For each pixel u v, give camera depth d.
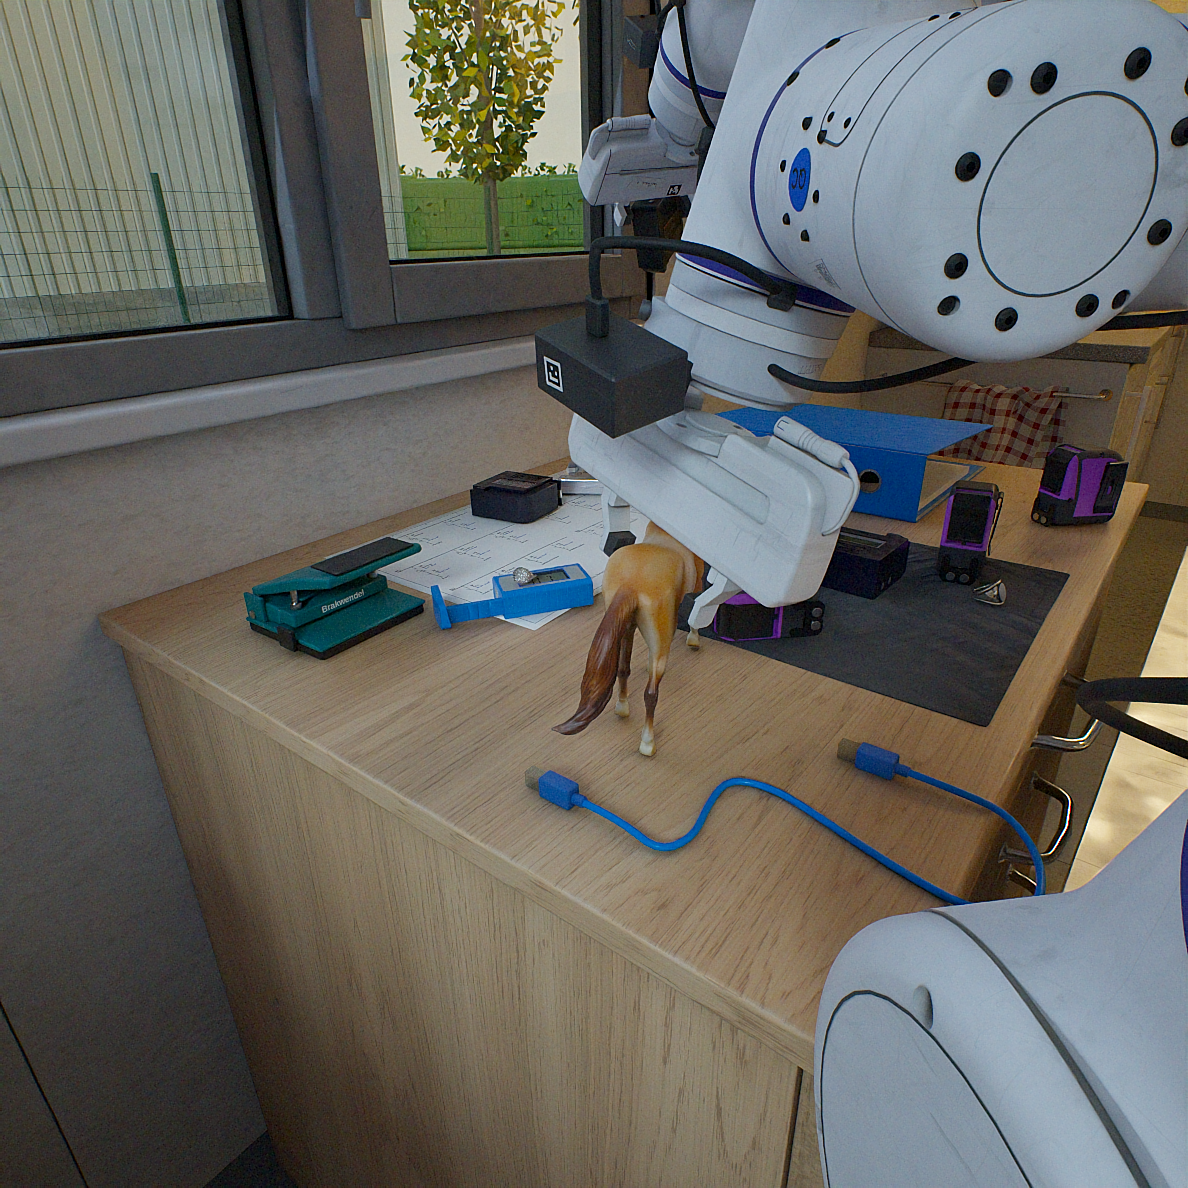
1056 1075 0.133
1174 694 0.152
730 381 0.405
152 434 0.698
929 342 0.255
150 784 0.813
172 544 0.771
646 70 1.132
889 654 0.623
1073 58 0.208
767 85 0.343
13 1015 0.761
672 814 0.458
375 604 0.701
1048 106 0.213
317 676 0.612
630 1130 0.469
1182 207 0.232
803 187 0.286
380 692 0.589
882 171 0.232
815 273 0.309
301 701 0.580
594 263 0.362
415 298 0.915
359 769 0.505
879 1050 0.185
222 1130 1.003
